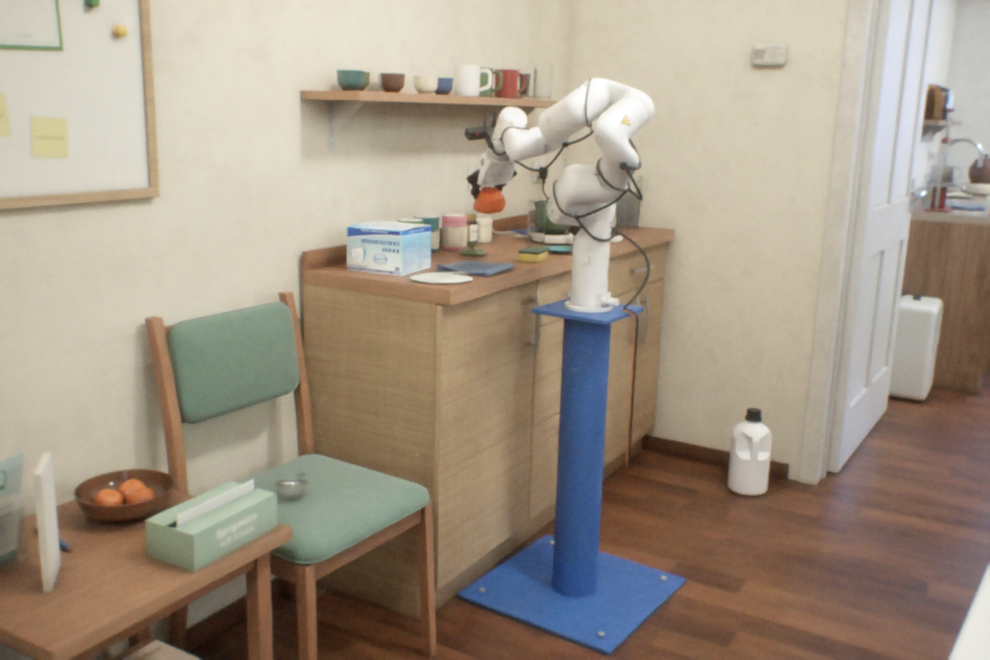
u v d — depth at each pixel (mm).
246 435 2412
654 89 3541
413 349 2350
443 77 2957
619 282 3242
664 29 3481
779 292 3441
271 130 2342
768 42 3303
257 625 1848
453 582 2616
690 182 3535
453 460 2433
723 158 3456
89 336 1968
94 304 1968
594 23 3614
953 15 6083
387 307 2367
